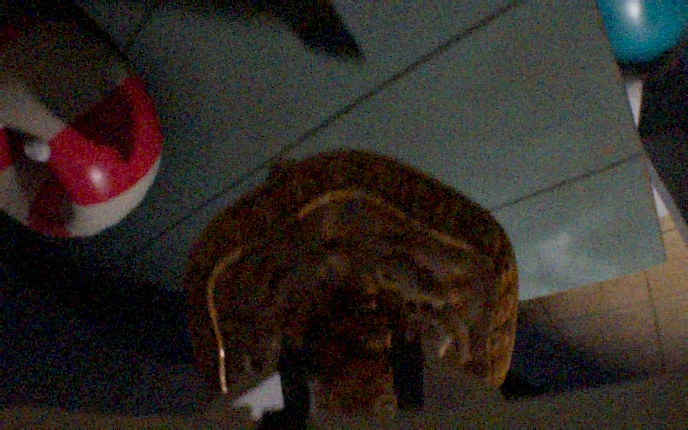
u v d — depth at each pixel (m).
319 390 0.143
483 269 0.132
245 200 0.138
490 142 0.226
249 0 0.194
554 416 0.068
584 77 0.184
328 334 0.137
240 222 0.134
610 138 0.204
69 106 0.184
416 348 0.118
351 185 0.126
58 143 0.184
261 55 0.216
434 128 0.227
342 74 0.215
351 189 0.125
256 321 0.137
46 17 0.200
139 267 0.452
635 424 0.061
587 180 0.228
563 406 0.071
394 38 0.193
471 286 0.133
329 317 0.137
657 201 0.790
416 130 0.231
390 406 0.144
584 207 0.244
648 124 0.671
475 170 0.243
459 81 0.203
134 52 0.231
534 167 0.231
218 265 0.132
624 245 0.259
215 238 0.138
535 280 0.310
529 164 0.230
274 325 0.137
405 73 0.206
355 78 0.215
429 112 0.220
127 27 0.218
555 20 0.168
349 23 0.193
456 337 0.138
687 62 0.563
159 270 0.445
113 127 0.206
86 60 0.195
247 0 0.194
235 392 0.099
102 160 0.204
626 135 0.200
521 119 0.210
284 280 0.133
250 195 0.137
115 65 0.212
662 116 0.651
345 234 0.129
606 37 0.167
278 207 0.131
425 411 0.076
